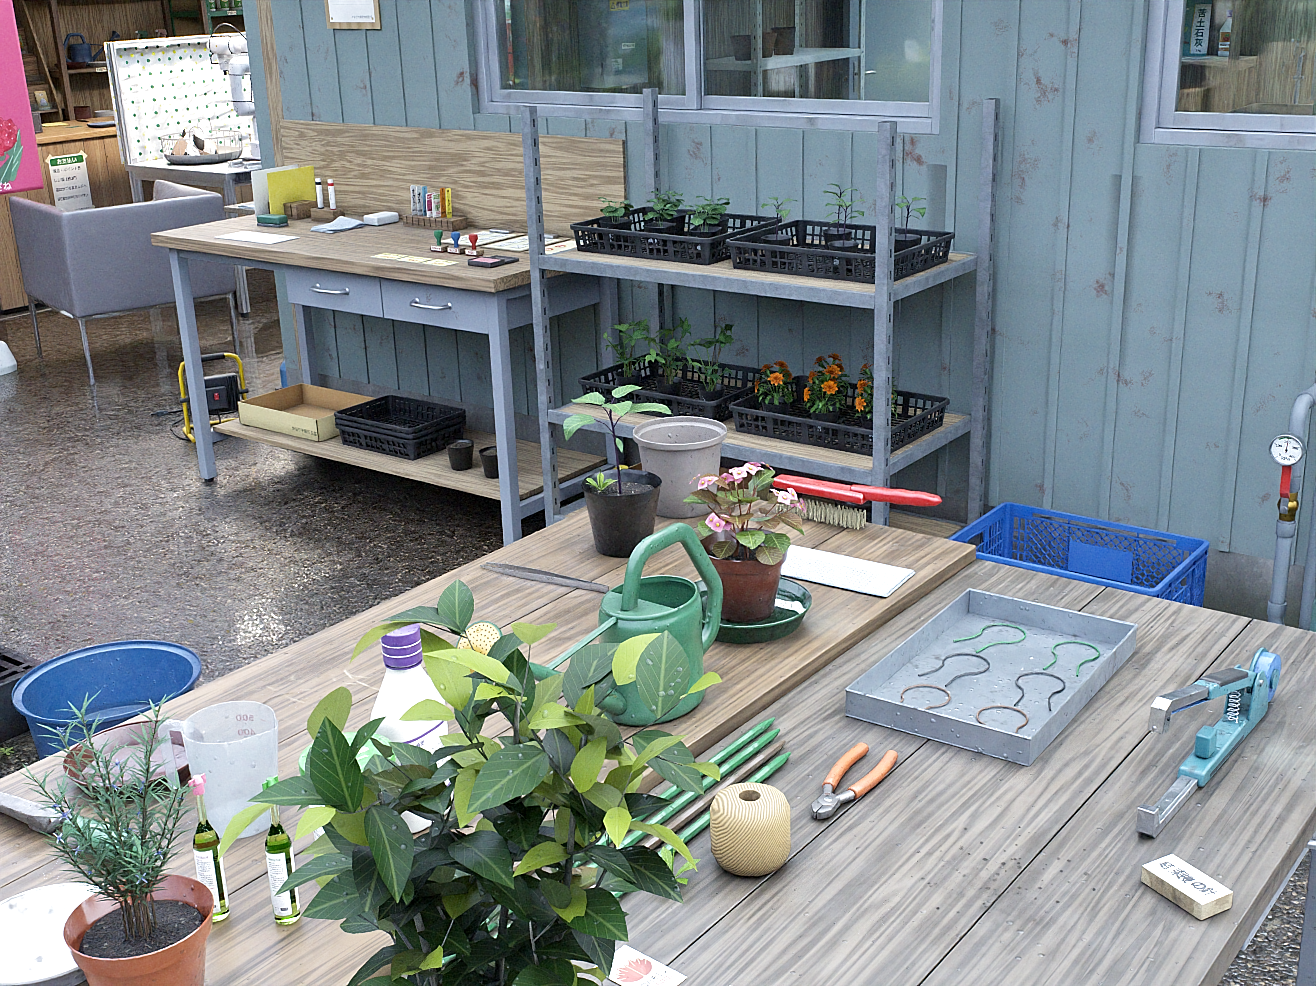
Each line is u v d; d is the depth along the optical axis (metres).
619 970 1.399
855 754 1.733
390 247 4.626
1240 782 1.675
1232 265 3.536
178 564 4.562
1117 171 3.634
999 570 2.252
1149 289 3.667
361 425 4.887
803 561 2.241
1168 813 1.597
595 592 2.173
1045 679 1.914
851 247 3.668
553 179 4.658
